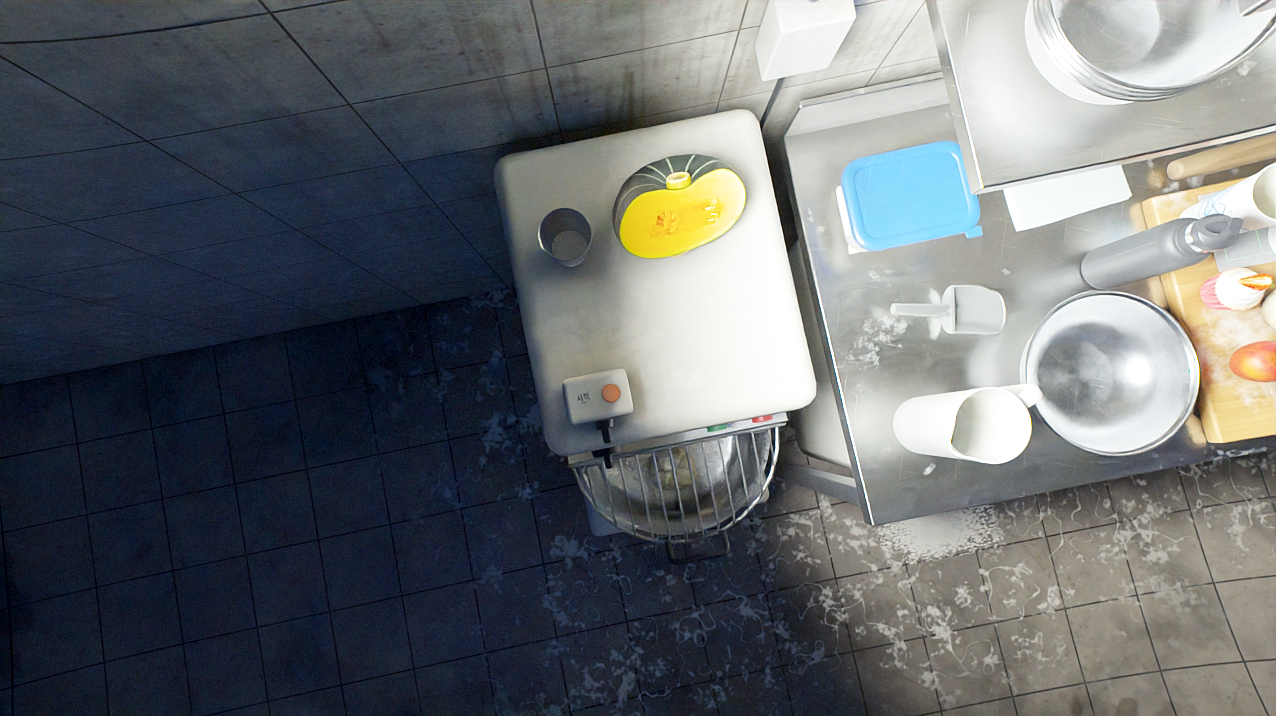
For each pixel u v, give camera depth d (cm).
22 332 161.9
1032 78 79.2
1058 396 124.3
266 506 205.8
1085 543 206.7
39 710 201.2
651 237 95.1
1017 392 108.4
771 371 101.5
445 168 117.0
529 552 205.3
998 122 78.8
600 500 135.7
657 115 113.2
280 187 112.2
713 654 203.4
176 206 111.7
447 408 208.4
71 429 207.2
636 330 101.9
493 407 208.5
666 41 92.0
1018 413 102.7
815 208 127.0
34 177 95.9
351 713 201.5
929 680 203.3
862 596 205.0
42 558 204.3
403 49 82.3
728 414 101.7
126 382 208.3
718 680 202.9
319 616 203.5
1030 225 126.7
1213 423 122.1
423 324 210.3
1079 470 123.7
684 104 111.3
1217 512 207.8
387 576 204.5
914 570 205.7
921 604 205.0
